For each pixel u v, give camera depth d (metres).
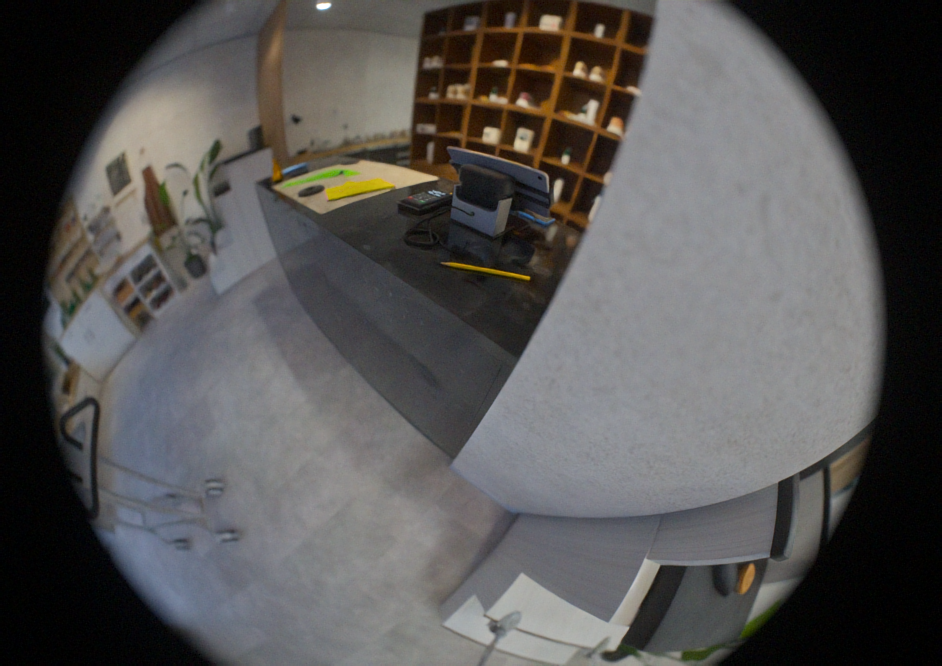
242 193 1.236
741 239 0.066
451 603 0.533
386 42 1.539
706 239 0.085
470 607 0.472
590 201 1.625
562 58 0.767
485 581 0.560
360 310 0.604
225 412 0.934
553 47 0.858
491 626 0.328
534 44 0.864
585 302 0.170
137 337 0.905
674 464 0.180
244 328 1.345
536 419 0.311
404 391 0.790
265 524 0.632
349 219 0.501
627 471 0.243
